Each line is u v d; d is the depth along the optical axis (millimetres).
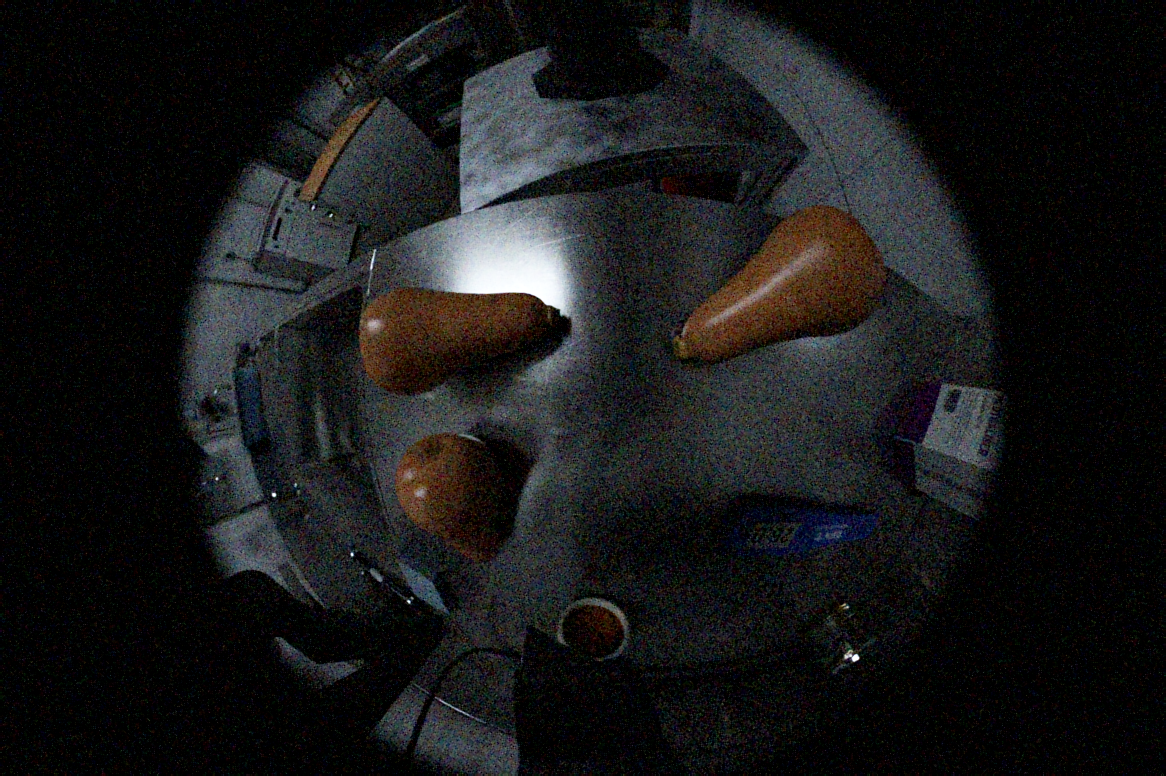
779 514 105
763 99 108
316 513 281
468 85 163
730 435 119
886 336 87
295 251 663
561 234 121
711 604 133
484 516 104
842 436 104
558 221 120
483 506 101
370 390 163
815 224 50
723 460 121
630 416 127
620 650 97
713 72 110
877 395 94
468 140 179
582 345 126
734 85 111
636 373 124
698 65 110
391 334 78
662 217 110
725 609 132
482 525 107
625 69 117
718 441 120
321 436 394
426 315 86
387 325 77
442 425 149
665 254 113
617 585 143
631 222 114
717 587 131
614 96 145
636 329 121
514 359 134
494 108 167
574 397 130
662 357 120
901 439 82
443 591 178
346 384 473
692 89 126
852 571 105
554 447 136
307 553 190
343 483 355
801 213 56
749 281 76
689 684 149
